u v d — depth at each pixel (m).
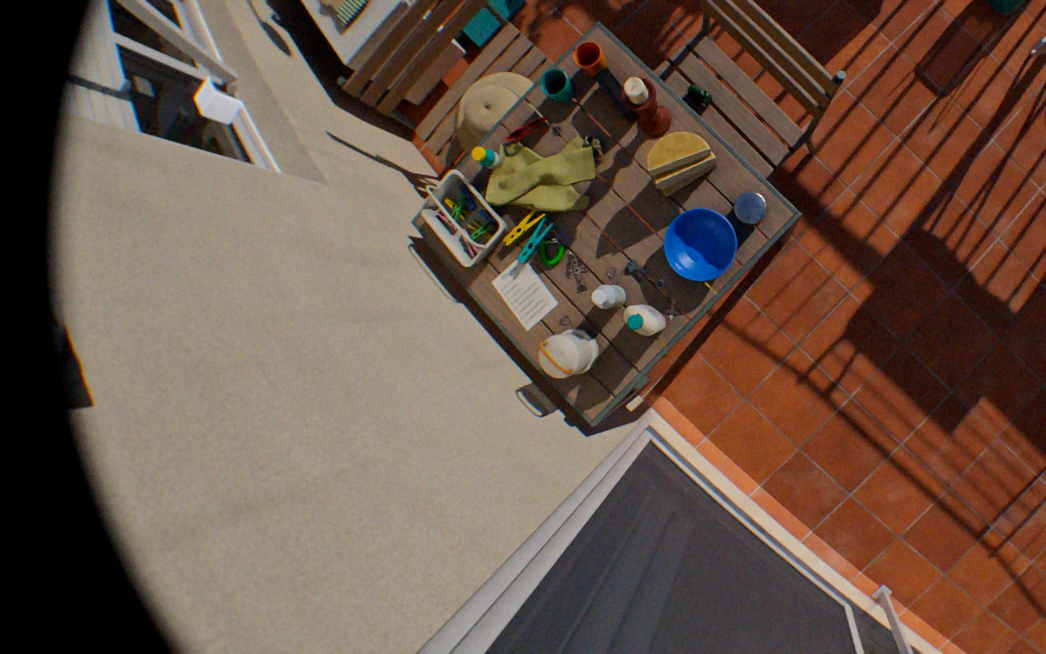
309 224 1.094
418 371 1.090
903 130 2.327
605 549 1.280
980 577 2.222
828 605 2.053
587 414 1.516
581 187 1.552
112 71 0.659
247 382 0.624
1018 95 2.348
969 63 2.352
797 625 1.693
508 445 1.170
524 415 1.347
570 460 1.352
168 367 0.490
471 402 1.182
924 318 2.283
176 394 0.479
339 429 0.747
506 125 1.558
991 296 2.294
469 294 1.646
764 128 1.849
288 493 0.558
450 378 1.184
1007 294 2.296
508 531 0.921
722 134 1.843
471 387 1.235
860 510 2.231
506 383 1.404
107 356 0.392
